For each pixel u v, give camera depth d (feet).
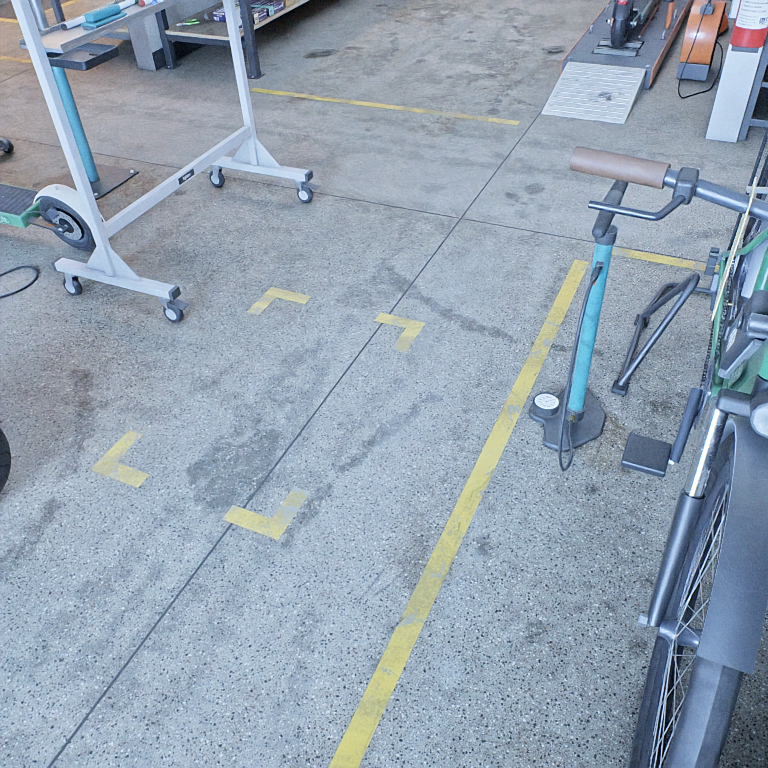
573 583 5.260
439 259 8.613
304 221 9.456
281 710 4.667
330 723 4.590
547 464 6.126
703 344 7.209
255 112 12.376
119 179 10.599
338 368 7.197
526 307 7.812
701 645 2.721
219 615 5.201
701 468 3.457
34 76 14.350
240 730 4.584
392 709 4.638
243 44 13.371
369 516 5.803
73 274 8.081
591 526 5.628
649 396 6.687
